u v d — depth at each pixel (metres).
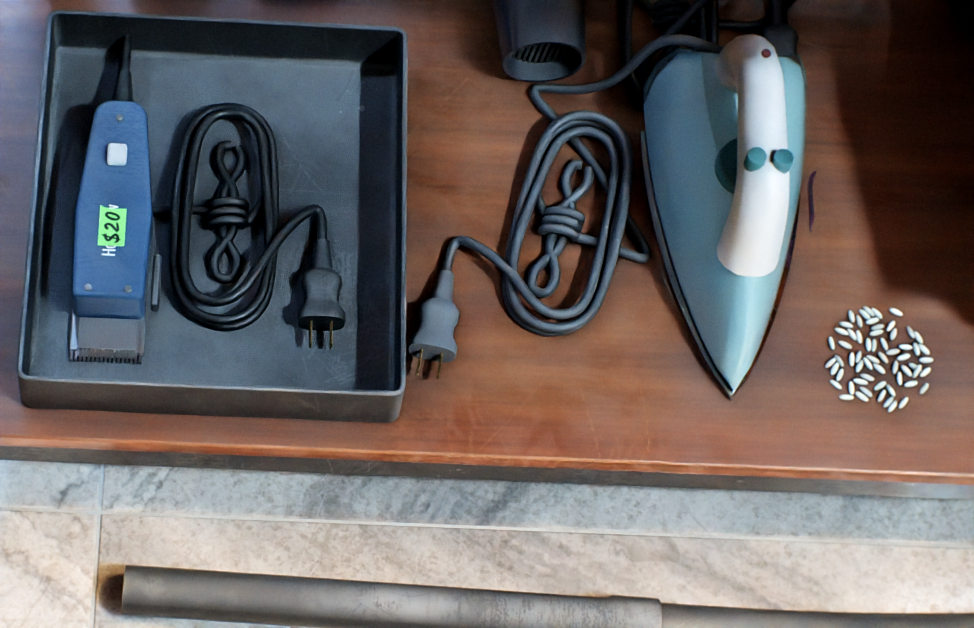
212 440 1.403
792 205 1.441
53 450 1.418
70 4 1.533
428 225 1.478
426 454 1.410
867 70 1.553
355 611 1.462
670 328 1.458
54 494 1.515
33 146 1.484
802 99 1.467
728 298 1.411
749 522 1.539
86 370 1.414
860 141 1.528
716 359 1.432
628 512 1.536
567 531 1.529
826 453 1.427
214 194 1.473
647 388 1.438
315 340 1.433
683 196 1.443
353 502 1.526
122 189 1.431
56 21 1.484
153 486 1.522
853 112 1.537
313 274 1.435
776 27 1.541
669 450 1.421
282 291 1.446
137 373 1.415
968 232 1.503
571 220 1.470
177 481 1.524
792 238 1.484
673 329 1.457
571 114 1.499
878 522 1.545
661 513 1.538
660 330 1.457
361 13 1.546
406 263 1.465
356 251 1.462
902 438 1.435
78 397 1.386
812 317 1.468
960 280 1.487
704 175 1.428
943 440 1.436
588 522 1.531
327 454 1.412
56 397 1.386
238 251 1.451
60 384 1.369
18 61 1.511
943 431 1.439
